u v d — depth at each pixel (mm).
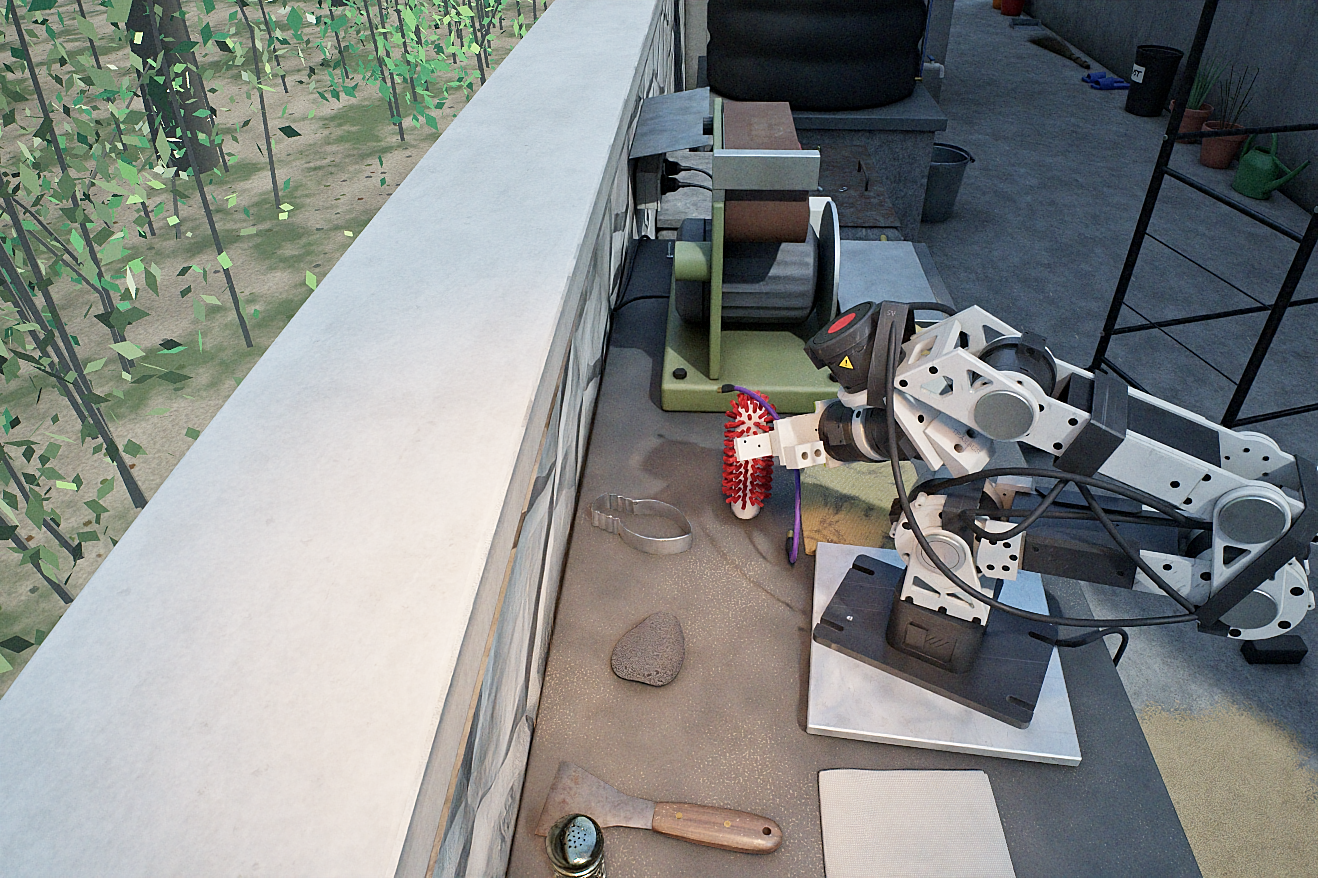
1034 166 4166
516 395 685
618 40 1690
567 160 1124
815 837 684
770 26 2939
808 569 924
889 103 3151
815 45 2928
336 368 722
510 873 664
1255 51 4076
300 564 537
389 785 414
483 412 667
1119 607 1899
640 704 790
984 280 3184
